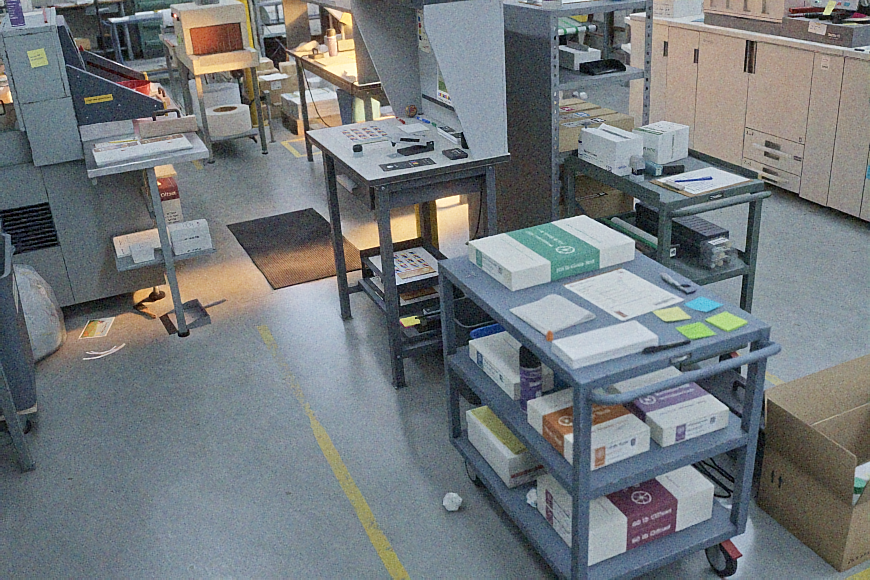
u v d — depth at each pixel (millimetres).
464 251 4954
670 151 3404
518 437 2397
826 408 2754
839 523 2438
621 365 2035
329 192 3957
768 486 2706
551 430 2289
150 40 12654
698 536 2411
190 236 4036
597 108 4038
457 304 3494
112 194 4271
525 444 2362
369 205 3357
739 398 3005
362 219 5563
